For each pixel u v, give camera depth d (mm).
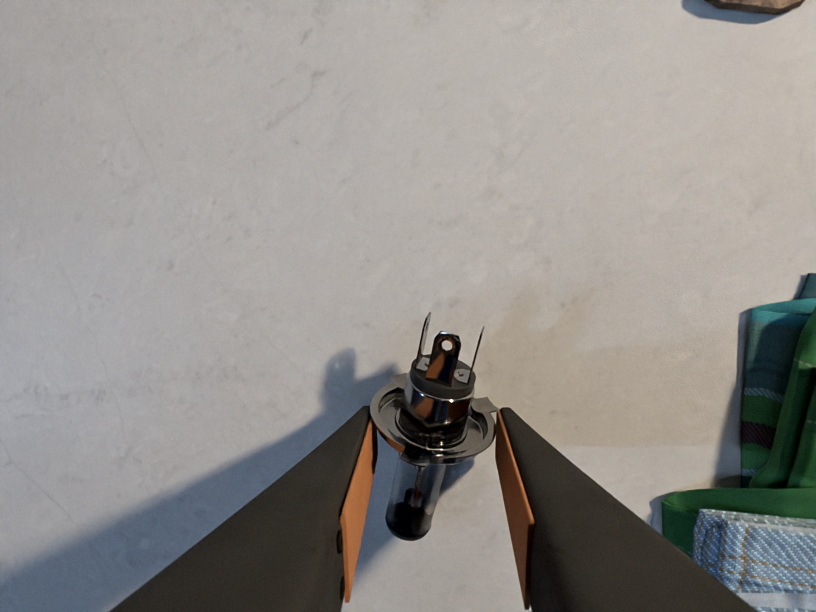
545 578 106
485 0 178
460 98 184
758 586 162
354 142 195
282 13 195
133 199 220
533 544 118
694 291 175
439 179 190
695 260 174
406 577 213
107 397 236
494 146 184
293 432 216
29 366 244
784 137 164
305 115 198
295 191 203
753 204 168
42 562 257
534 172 182
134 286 225
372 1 187
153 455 234
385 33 187
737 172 168
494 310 191
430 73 186
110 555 247
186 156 212
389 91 190
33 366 243
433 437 170
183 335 223
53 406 243
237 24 200
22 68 224
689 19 165
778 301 170
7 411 250
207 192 212
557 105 177
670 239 175
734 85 165
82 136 222
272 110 201
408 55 187
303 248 205
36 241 234
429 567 210
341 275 203
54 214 230
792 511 163
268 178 205
